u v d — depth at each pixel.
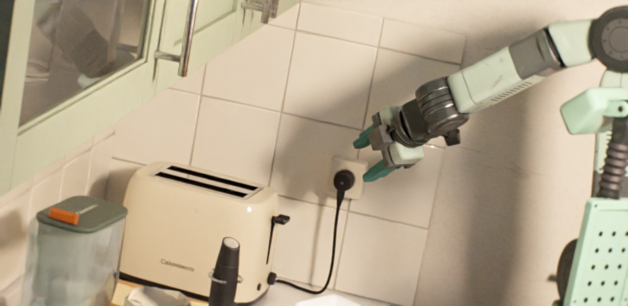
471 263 3.094
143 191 2.957
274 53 3.078
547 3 2.968
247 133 3.119
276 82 3.088
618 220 2.445
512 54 2.615
